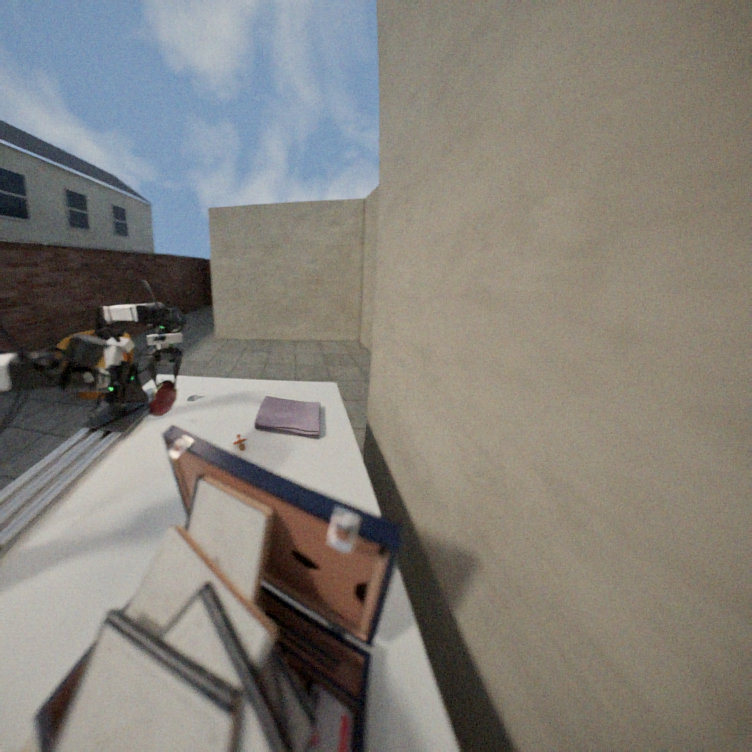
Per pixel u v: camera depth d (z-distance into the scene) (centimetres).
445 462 54.1
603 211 23.5
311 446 77.6
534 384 32.8
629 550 20.2
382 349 99.8
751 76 15.2
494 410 40.5
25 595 37.1
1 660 29.5
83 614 35.3
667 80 18.1
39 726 23.1
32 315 298.9
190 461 39.0
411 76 66.9
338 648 30.0
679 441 17.7
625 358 21.7
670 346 18.3
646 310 20.0
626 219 21.4
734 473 15.5
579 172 25.8
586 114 24.3
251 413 97.5
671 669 18.5
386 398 94.3
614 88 21.4
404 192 77.3
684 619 17.7
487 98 39.6
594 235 24.7
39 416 218.2
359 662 28.4
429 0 53.0
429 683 27.0
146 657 21.2
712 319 16.2
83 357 45.7
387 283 94.4
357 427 198.8
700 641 17.2
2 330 37.9
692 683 17.8
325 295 425.7
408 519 70.2
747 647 15.9
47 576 40.4
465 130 46.5
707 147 16.4
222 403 105.4
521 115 33.2
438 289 59.5
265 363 346.9
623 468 21.2
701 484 16.7
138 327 524.1
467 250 48.3
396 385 85.0
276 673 24.0
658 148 18.8
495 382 40.6
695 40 17.0
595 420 24.2
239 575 27.5
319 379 291.3
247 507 30.4
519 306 35.9
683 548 17.5
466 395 48.3
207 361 359.8
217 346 429.7
